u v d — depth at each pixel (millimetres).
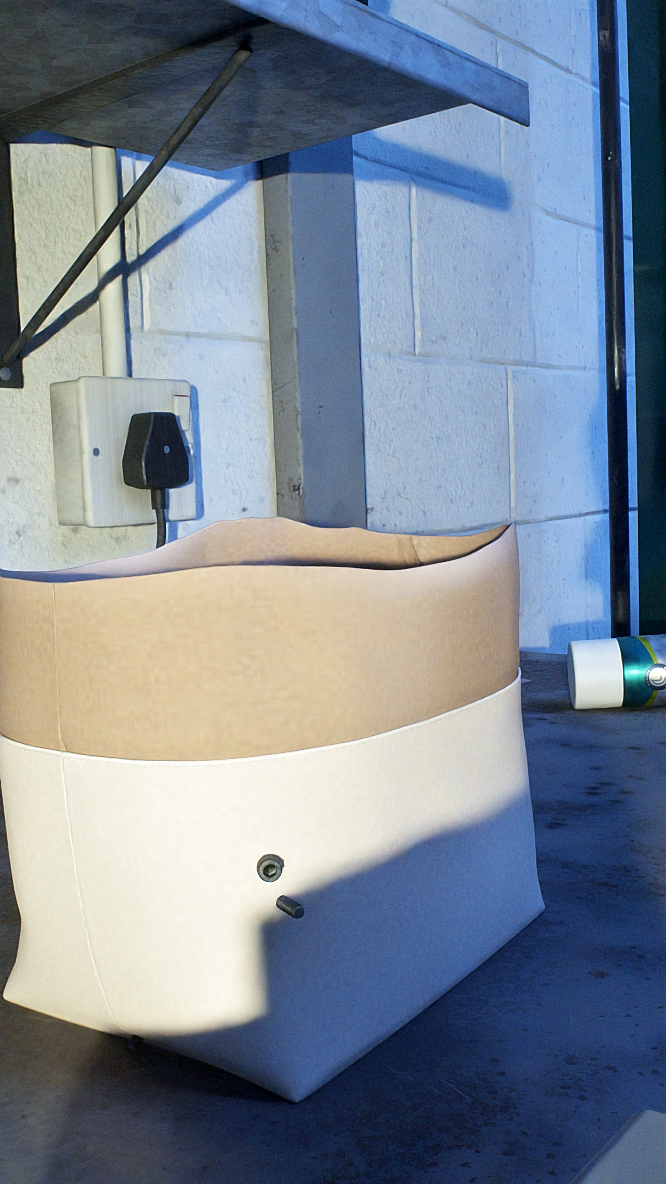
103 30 647
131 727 388
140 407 900
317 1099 397
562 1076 405
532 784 781
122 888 401
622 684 976
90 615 392
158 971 403
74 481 875
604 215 1383
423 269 1270
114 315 901
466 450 1351
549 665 1236
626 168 1667
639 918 544
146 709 386
